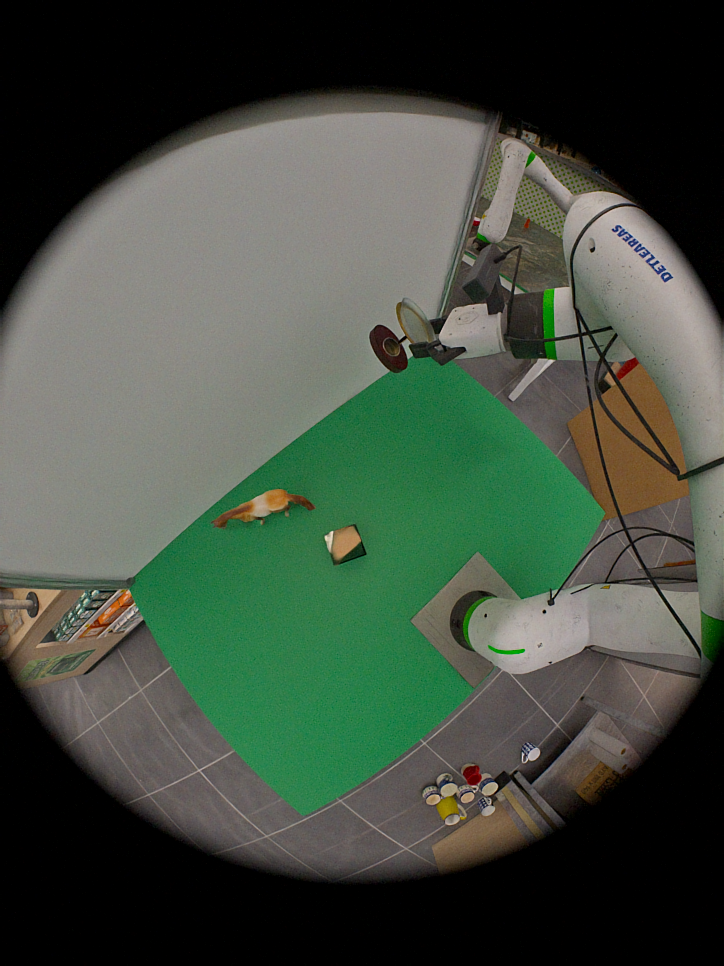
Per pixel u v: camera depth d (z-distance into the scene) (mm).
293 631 600
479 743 1072
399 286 534
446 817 805
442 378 828
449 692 550
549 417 1690
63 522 340
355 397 802
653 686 1056
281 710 536
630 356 235
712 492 94
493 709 1134
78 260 146
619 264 124
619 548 1390
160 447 425
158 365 316
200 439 490
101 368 252
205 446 515
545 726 1072
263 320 389
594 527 671
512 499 701
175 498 556
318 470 728
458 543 666
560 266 1230
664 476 960
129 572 601
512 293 253
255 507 573
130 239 171
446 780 959
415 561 653
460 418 780
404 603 622
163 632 586
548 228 1434
